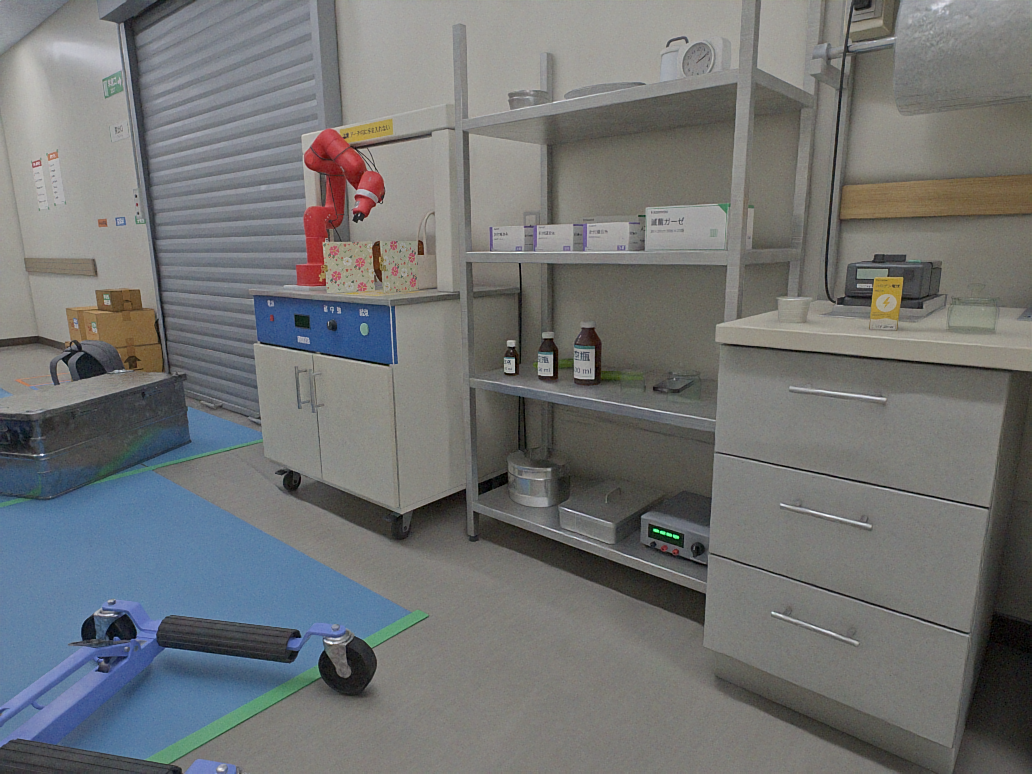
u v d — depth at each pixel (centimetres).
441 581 189.0
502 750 125.8
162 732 131.4
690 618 168.7
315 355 220.4
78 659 129.0
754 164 175.4
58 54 506.0
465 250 193.3
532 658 153.5
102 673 135.4
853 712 127.1
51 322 643.9
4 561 204.5
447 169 202.8
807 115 161.7
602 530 180.0
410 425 204.6
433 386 209.7
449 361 213.6
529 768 121.4
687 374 199.0
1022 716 132.6
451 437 218.9
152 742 128.7
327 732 131.1
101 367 363.0
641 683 144.2
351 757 124.6
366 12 266.4
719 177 182.3
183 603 178.8
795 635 124.9
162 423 307.9
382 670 149.9
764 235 176.9
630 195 201.4
